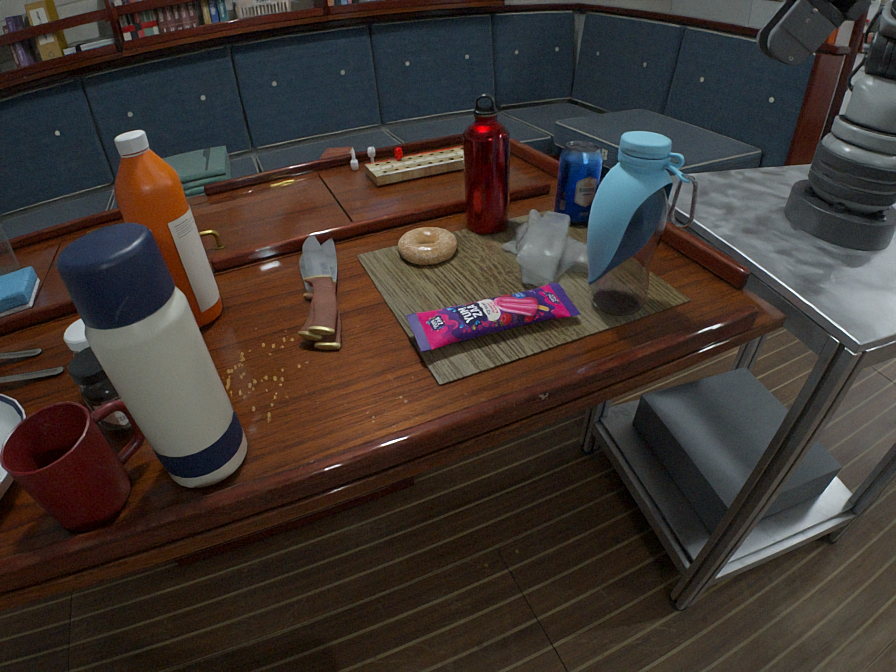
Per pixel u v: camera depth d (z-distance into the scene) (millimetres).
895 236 696
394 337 593
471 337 565
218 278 726
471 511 1236
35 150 1755
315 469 415
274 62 1958
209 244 816
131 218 520
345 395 523
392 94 2209
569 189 750
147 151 505
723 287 641
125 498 423
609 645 961
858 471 1218
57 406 403
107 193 1906
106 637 1002
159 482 445
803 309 574
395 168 968
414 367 551
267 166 1962
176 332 350
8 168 1742
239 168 1974
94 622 1028
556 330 583
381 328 608
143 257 315
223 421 420
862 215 655
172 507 389
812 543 1079
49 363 593
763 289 637
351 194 939
